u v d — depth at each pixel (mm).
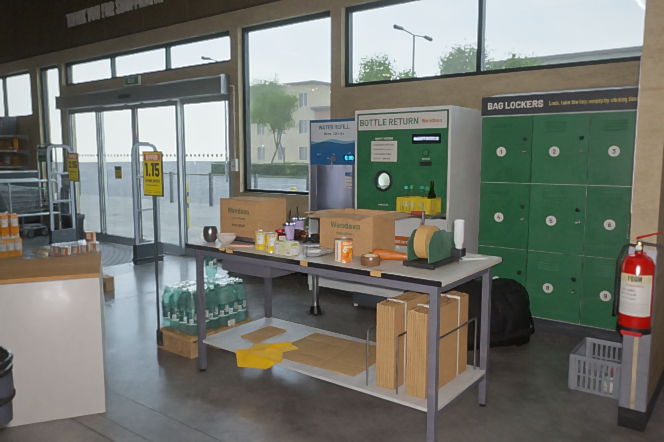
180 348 3990
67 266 3176
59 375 2966
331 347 3466
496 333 3976
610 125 4034
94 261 3326
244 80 6968
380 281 2733
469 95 5130
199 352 3645
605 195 4094
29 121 10362
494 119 4549
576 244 4253
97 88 8873
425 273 2639
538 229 4416
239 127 7004
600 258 4158
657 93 2683
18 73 10598
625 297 2705
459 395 2848
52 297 2910
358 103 5881
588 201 4172
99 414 3051
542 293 4444
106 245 8781
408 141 4679
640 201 2770
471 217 4884
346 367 3138
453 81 5212
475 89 5090
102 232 9121
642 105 2726
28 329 2886
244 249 3313
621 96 3974
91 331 2999
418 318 2714
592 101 4091
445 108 4448
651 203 2742
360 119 4950
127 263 7323
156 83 7752
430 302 2569
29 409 2931
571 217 4256
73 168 6195
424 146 4592
